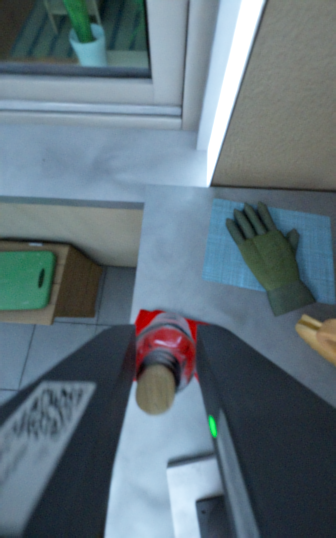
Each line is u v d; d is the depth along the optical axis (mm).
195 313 321
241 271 340
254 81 250
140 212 582
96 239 817
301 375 292
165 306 325
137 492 254
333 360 282
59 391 51
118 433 59
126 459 264
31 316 715
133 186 485
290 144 333
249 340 308
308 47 217
